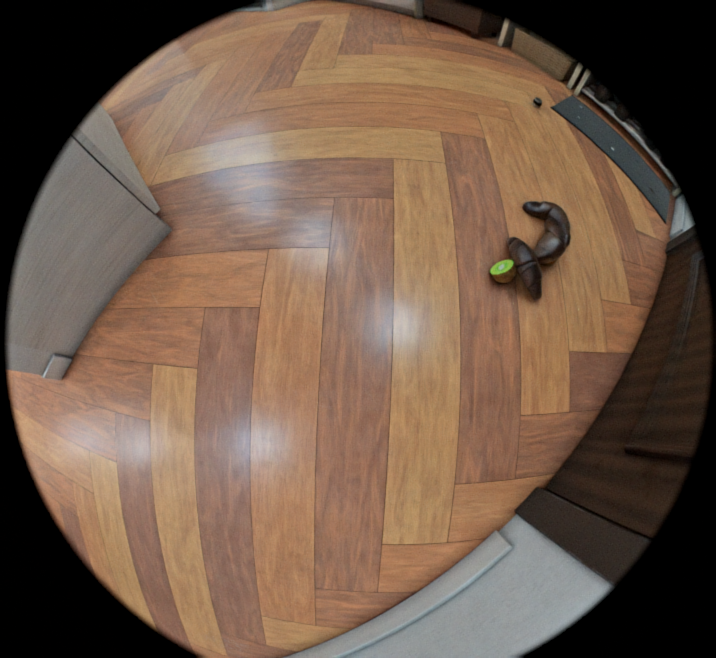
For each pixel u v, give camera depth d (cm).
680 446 21.8
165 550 48.6
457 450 51.9
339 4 94.0
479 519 49.0
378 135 65.5
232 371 55.9
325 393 54.6
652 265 57.3
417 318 56.5
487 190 61.6
